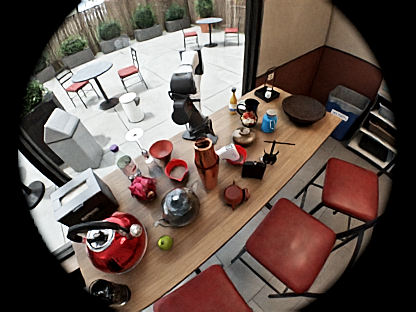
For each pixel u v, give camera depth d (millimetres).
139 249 520
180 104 493
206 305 631
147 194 658
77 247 571
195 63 652
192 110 573
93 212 596
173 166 799
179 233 598
